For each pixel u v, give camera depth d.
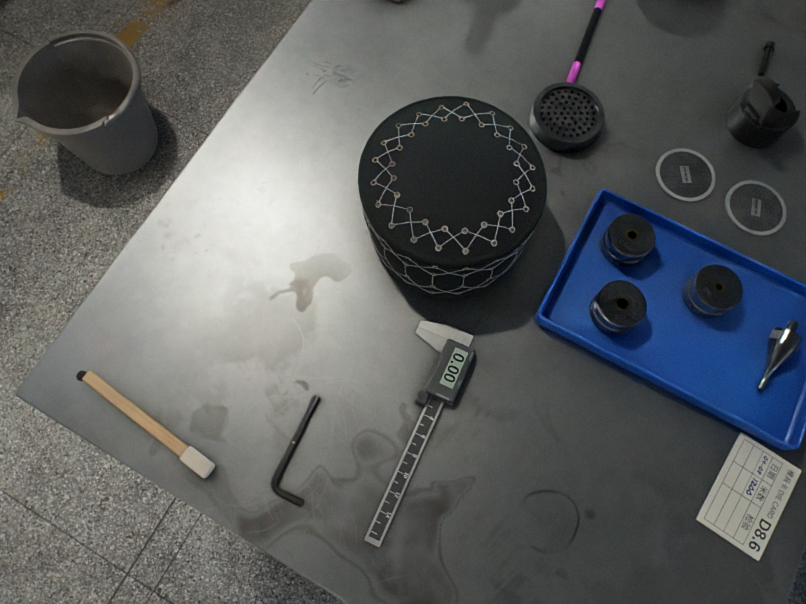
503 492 0.600
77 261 1.584
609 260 0.669
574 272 0.670
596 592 0.573
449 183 0.592
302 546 0.583
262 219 0.690
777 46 0.773
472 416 0.623
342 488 0.600
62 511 1.391
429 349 0.645
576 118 0.713
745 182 0.708
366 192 0.602
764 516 0.592
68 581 1.345
